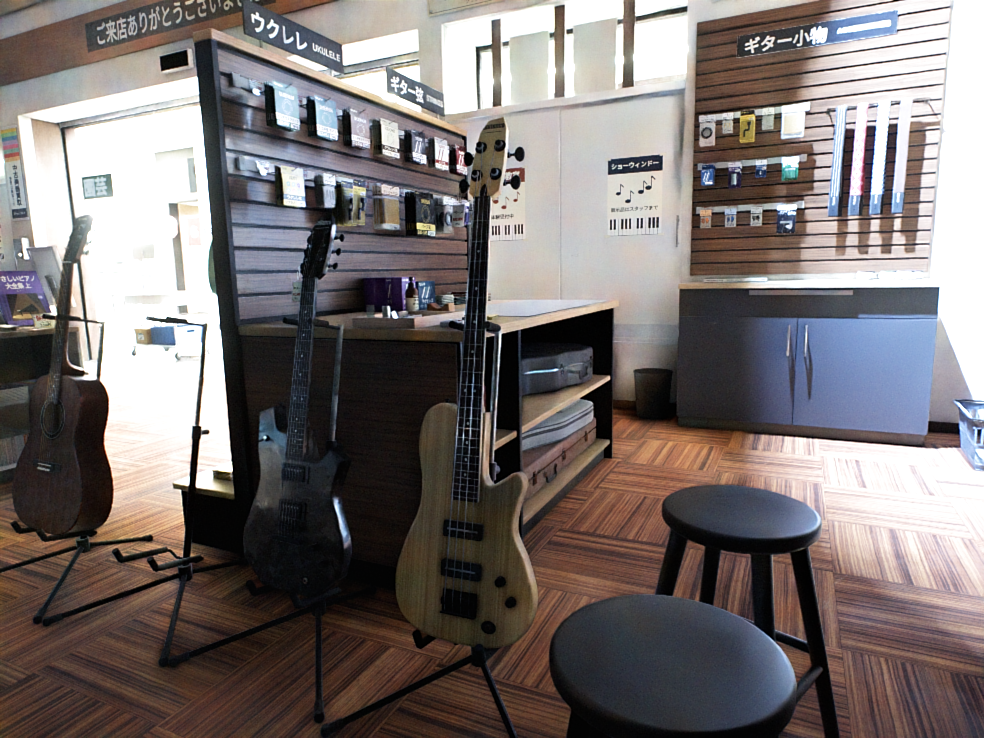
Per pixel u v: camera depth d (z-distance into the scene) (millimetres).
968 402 3246
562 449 2705
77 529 1967
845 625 1696
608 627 822
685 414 3775
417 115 2909
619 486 2813
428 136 3017
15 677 1551
